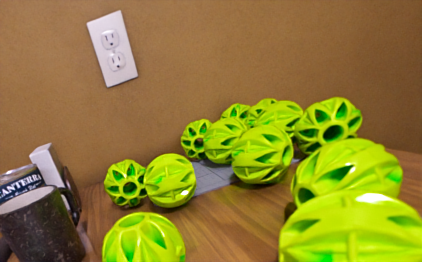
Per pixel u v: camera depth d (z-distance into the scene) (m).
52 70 0.560
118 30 0.535
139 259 0.209
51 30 0.529
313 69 0.600
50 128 0.609
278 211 0.299
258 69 0.591
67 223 0.320
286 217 0.285
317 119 0.360
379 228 0.131
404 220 0.139
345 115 0.336
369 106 0.647
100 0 0.515
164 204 0.369
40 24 0.524
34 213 0.286
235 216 0.319
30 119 0.597
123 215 0.431
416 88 0.637
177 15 0.536
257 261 0.240
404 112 0.660
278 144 0.325
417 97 0.647
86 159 0.647
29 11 0.514
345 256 0.140
